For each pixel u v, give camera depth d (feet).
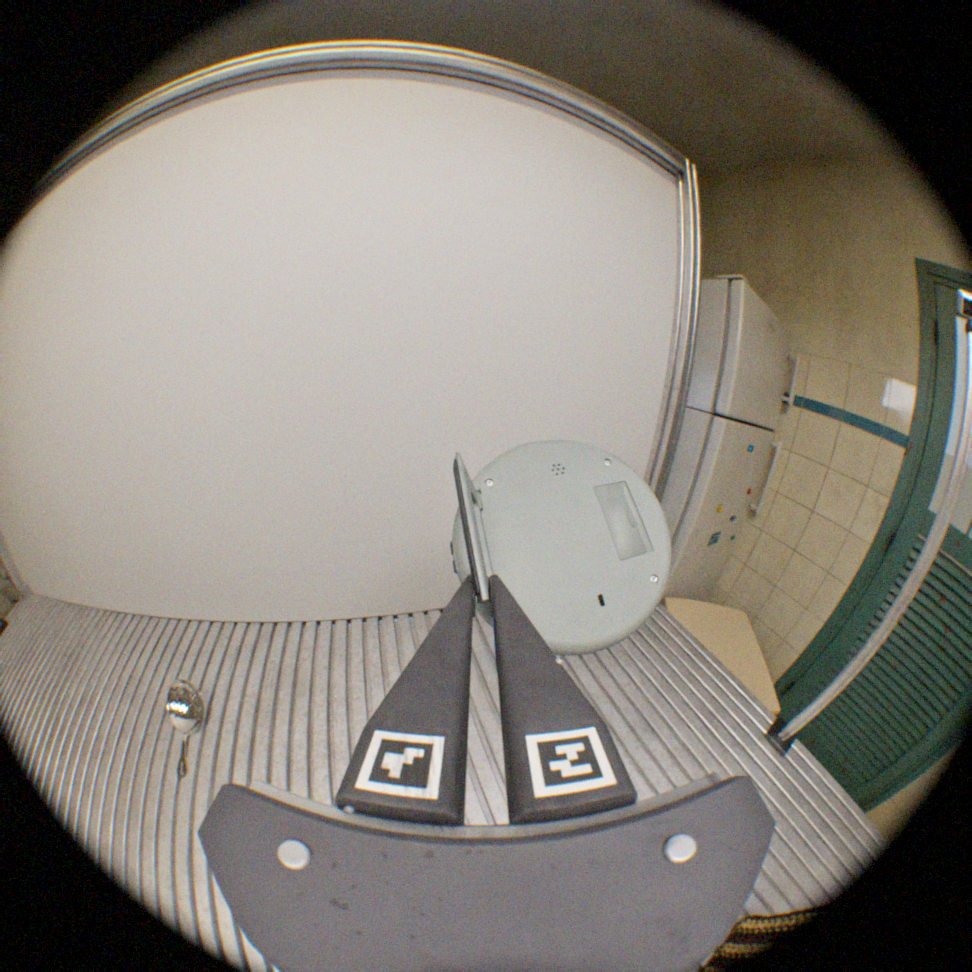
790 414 2.749
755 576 3.372
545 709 0.199
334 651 1.384
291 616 1.489
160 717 0.607
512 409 1.445
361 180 0.769
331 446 1.226
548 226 1.097
